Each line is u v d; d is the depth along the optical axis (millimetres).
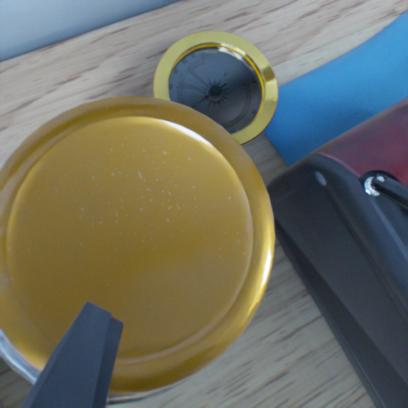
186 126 125
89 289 109
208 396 194
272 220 123
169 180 120
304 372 204
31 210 111
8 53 223
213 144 125
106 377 61
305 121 235
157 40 233
